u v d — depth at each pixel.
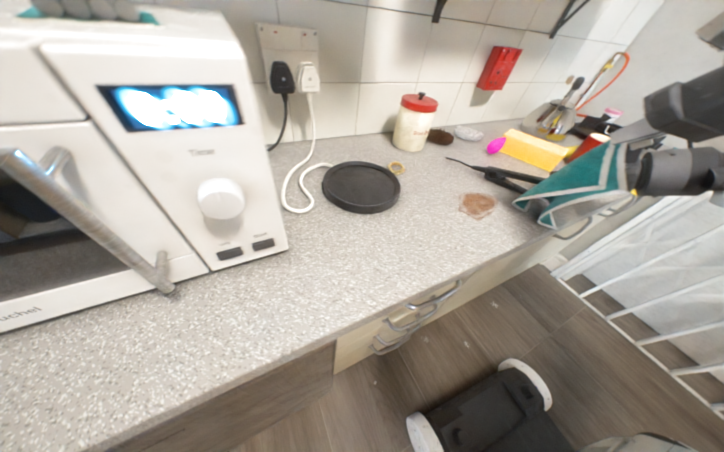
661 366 1.159
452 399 0.889
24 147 0.145
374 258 0.368
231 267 0.328
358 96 0.620
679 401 1.055
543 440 0.774
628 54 0.952
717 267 0.936
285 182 0.476
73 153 0.157
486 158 0.687
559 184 0.418
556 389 1.035
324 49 0.504
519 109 0.983
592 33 0.848
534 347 1.162
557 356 1.142
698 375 1.151
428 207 0.481
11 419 0.198
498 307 1.304
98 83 0.139
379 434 0.861
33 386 0.215
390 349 0.733
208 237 0.260
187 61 0.150
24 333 0.244
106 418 0.205
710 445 0.948
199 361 0.243
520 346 1.157
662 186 0.388
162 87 0.153
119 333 0.253
